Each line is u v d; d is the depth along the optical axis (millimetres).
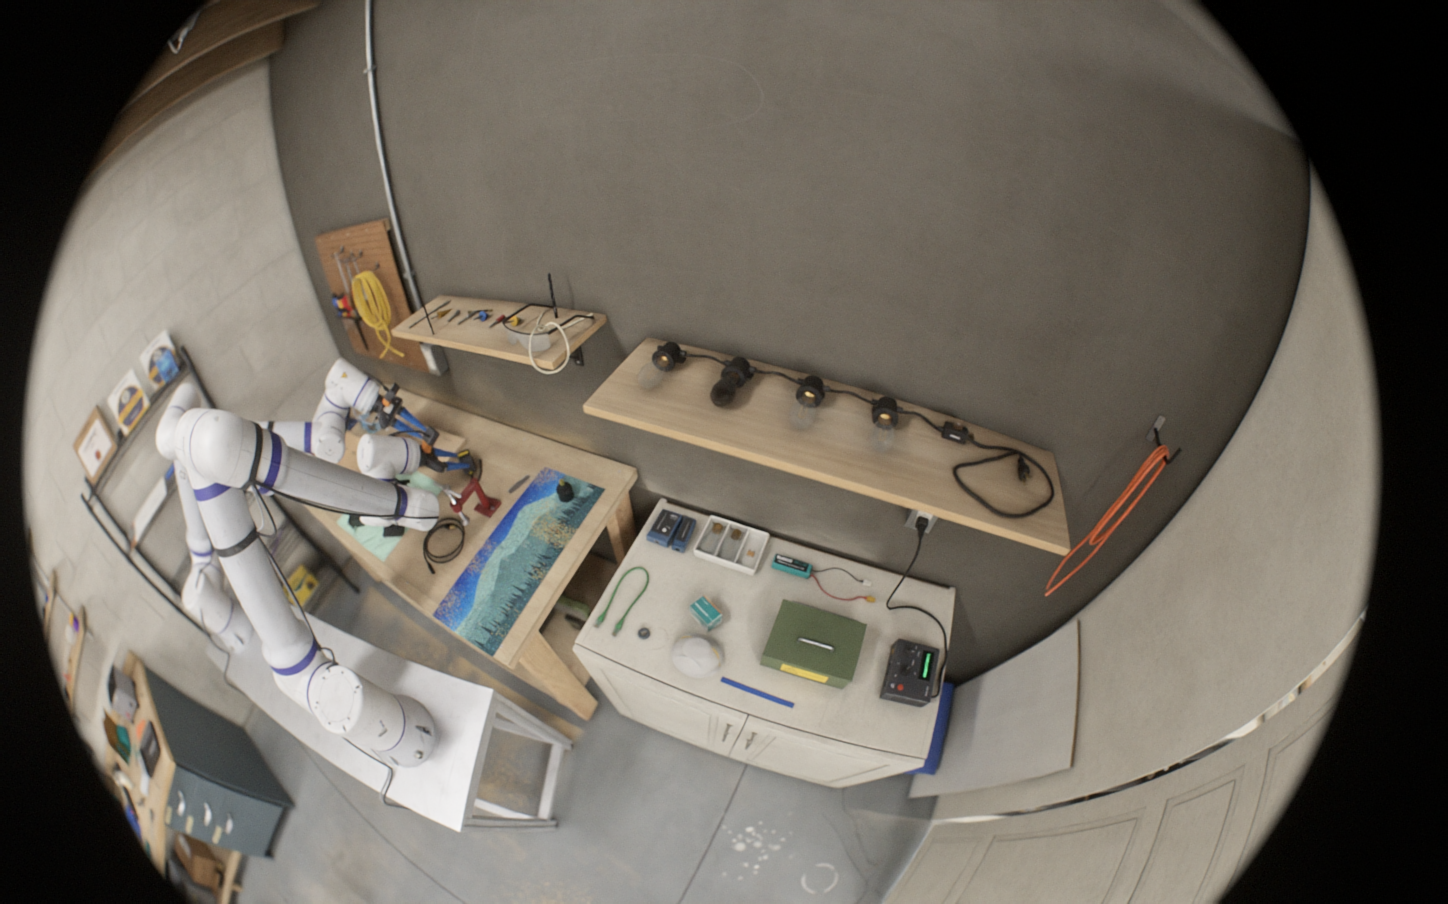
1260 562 280
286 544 1435
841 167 573
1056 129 360
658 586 1154
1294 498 201
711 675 987
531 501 1212
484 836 1166
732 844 1229
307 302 1408
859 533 1131
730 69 509
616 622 1080
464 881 993
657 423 773
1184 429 515
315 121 743
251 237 967
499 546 1107
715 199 693
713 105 566
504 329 940
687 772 1445
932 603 1092
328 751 708
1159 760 363
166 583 780
